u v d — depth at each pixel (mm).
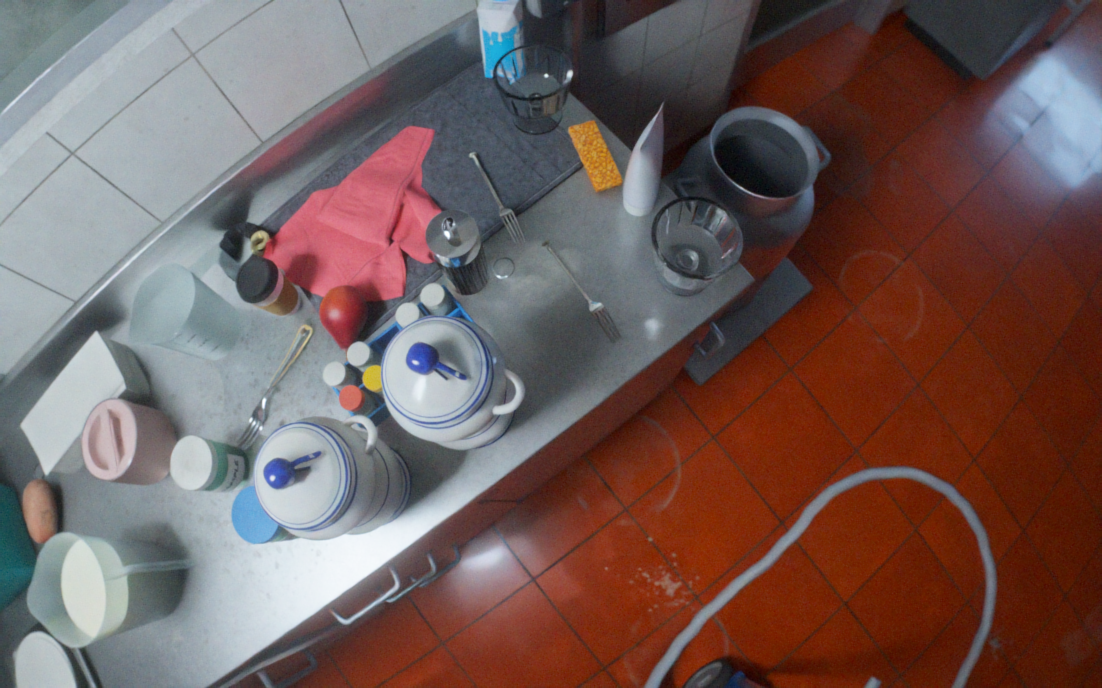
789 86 1921
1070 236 1709
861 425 1562
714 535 1500
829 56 1966
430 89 860
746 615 1431
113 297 719
